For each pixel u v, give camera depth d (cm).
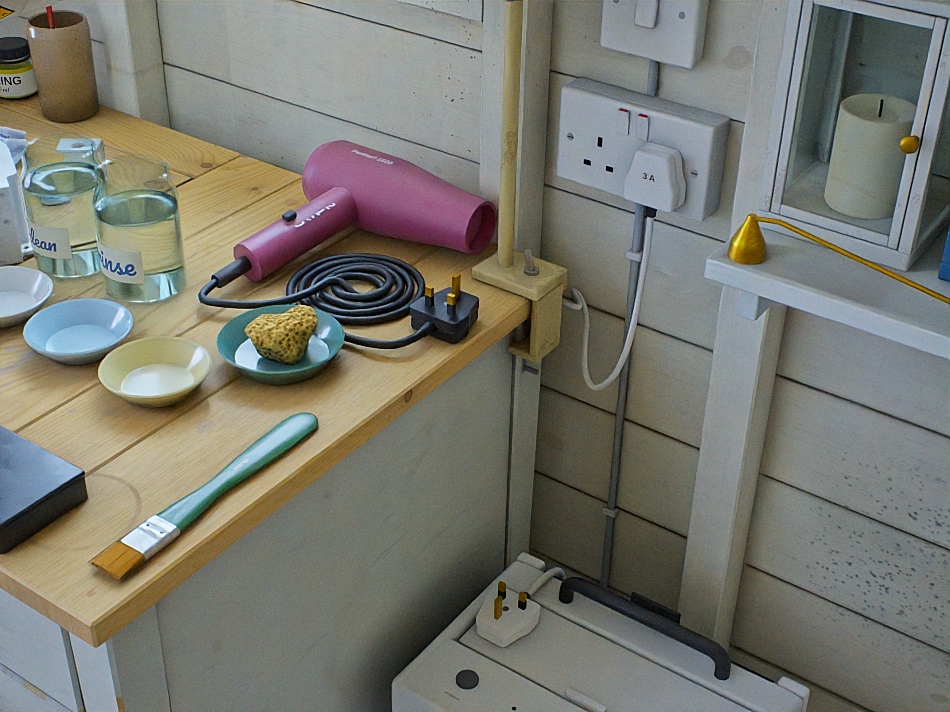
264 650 104.7
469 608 123.6
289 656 108.1
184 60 146.4
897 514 118.2
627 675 117.5
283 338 105.7
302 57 135.8
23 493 89.9
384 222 121.9
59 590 85.8
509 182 114.8
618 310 126.4
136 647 90.2
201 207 130.3
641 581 141.0
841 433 117.9
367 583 114.7
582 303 123.4
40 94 145.4
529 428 130.0
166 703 95.3
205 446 98.6
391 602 119.5
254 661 104.0
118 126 145.9
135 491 94.2
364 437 102.4
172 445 98.7
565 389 135.0
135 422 100.9
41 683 96.8
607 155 115.3
